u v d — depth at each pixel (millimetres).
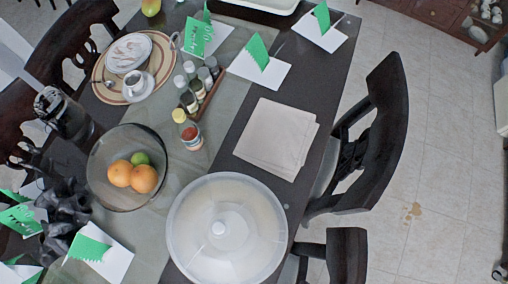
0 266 478
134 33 924
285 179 707
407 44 1910
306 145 745
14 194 606
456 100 1707
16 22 2108
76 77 1767
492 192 1417
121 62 858
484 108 1687
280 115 781
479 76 1816
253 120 772
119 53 876
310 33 920
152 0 909
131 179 626
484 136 1588
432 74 1796
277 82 831
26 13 2164
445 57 1878
